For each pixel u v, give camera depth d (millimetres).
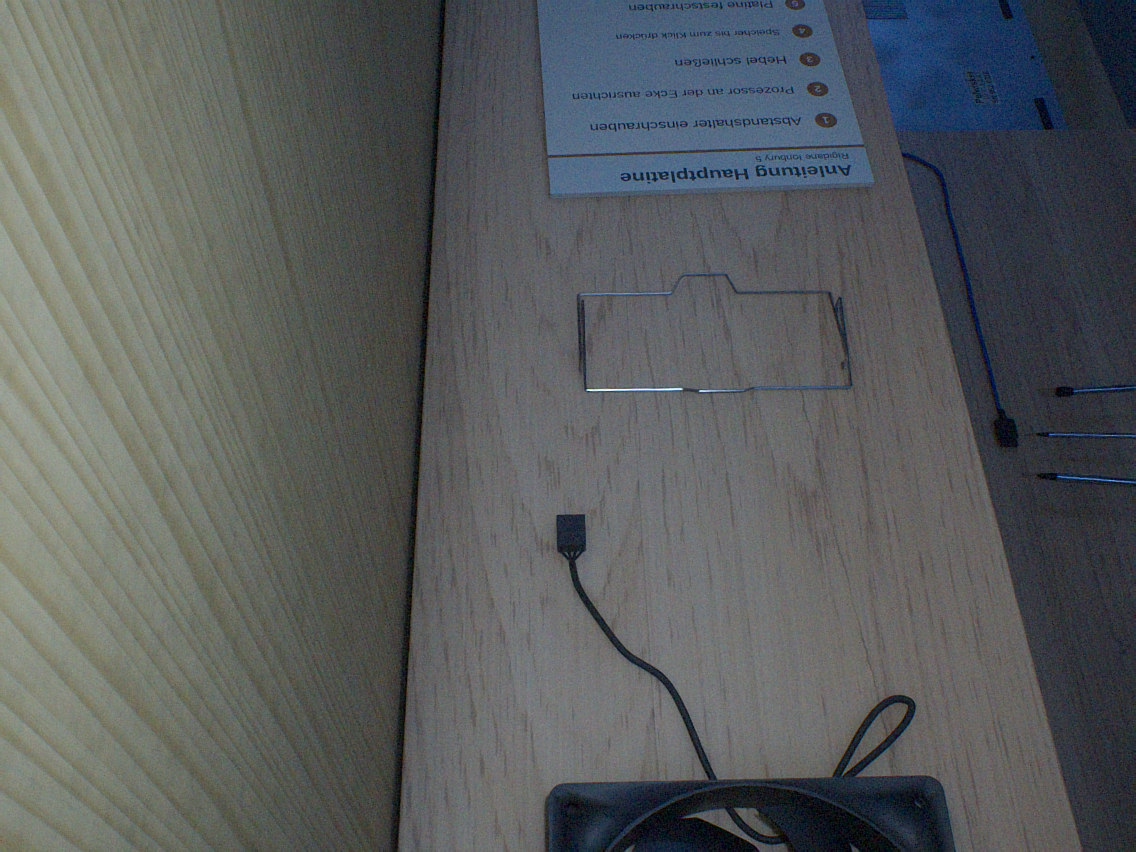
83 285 130
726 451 454
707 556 428
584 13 598
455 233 516
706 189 530
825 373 475
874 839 353
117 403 140
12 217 113
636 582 422
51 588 121
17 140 115
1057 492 864
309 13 260
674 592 420
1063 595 818
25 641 115
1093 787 743
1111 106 1309
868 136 553
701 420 462
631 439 456
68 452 126
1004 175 1048
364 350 332
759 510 439
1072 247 1001
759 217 523
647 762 386
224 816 183
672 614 415
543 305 494
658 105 559
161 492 156
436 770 383
